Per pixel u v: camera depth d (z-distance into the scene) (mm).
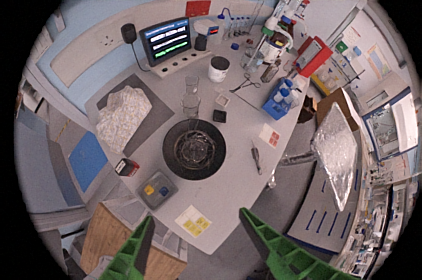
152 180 284
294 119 494
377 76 896
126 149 292
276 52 497
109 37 185
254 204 1177
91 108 289
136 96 294
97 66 249
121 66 353
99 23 125
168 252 221
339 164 463
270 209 1192
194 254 842
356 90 1642
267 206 1198
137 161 291
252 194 338
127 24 192
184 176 274
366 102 1398
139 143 308
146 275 147
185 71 437
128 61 366
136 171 280
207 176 286
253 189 344
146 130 326
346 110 1187
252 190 342
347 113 1161
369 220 398
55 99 130
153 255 189
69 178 627
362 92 1511
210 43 551
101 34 153
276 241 51
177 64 408
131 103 282
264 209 1178
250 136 404
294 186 1364
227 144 374
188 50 454
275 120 458
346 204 619
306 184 1421
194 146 320
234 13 509
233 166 355
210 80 448
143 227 63
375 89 1087
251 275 811
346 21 318
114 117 266
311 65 581
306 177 1460
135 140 308
